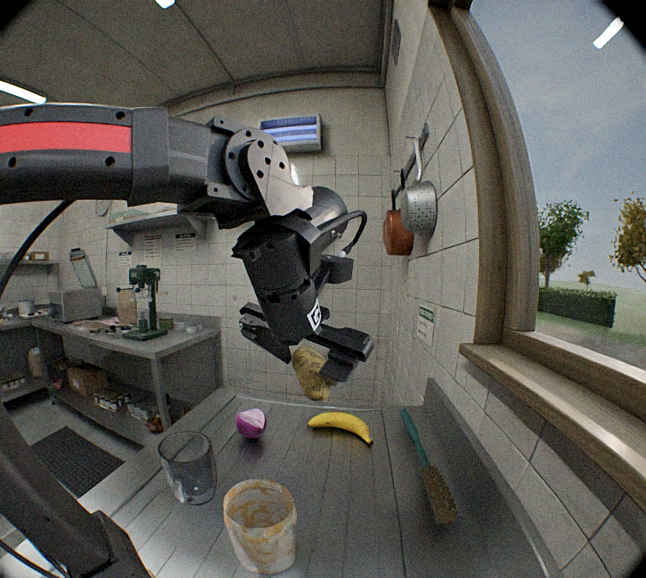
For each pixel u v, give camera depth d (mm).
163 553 182
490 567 145
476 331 419
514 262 370
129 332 1313
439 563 182
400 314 1207
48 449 929
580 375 192
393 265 1471
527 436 220
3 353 1246
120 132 90
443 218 603
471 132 376
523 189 337
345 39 1102
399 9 571
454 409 456
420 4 366
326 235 225
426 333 745
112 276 1917
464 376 451
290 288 212
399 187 1164
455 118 431
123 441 1385
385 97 1440
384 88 1430
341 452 472
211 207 183
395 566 197
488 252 399
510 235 378
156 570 150
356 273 1592
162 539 206
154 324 1439
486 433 325
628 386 107
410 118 837
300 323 238
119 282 1905
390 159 1467
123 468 319
